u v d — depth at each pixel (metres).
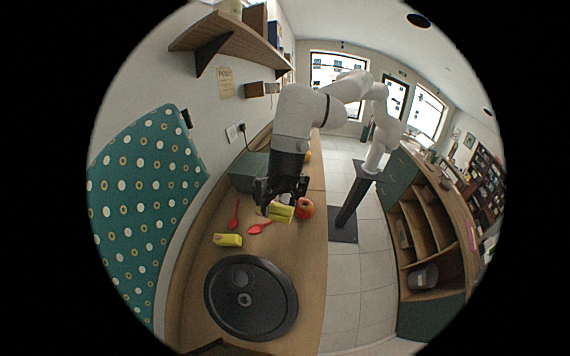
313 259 0.306
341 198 1.578
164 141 0.102
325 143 2.784
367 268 0.880
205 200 0.374
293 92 0.161
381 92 0.285
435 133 2.196
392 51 0.836
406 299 0.397
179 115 0.120
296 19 0.601
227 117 0.452
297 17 0.545
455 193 0.391
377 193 1.594
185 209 0.157
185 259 0.221
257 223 0.394
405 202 0.993
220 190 0.454
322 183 0.536
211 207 0.395
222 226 0.374
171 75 0.107
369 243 1.084
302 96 0.164
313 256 0.312
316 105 0.181
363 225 1.260
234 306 0.157
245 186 0.459
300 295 0.226
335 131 3.100
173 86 0.136
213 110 0.350
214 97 0.329
